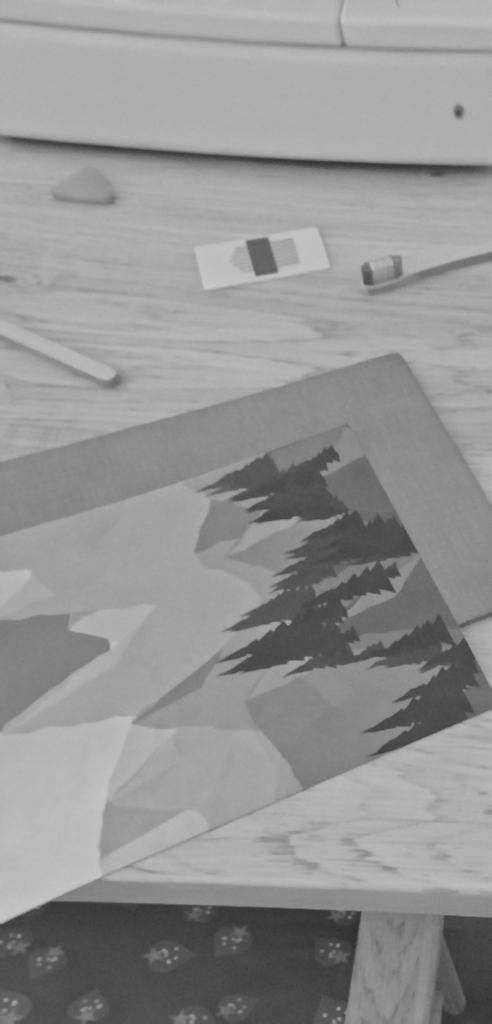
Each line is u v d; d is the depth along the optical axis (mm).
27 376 529
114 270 577
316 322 552
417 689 413
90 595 439
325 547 453
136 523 463
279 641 424
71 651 423
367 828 381
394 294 564
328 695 410
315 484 474
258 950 648
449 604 436
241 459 486
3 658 422
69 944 655
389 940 649
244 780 392
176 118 606
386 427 498
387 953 645
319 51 567
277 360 536
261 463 482
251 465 482
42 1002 636
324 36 559
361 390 513
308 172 628
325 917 659
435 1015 858
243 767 395
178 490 474
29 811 386
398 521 461
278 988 634
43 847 379
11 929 663
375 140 605
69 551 453
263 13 554
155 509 468
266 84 583
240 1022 623
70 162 632
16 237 592
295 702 408
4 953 654
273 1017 624
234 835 381
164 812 385
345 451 485
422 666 418
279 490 472
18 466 485
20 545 456
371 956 644
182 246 589
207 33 564
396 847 376
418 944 647
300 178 624
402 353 537
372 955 644
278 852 376
